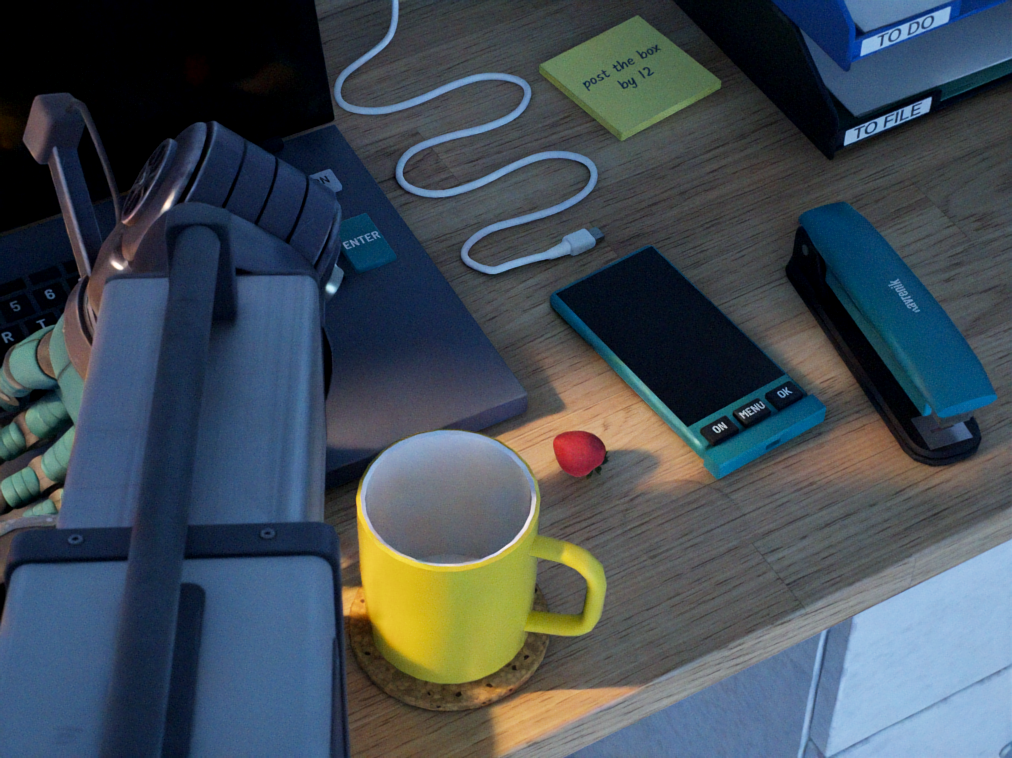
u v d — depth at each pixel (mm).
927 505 1163
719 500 1165
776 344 1236
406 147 1339
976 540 1162
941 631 1248
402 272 1249
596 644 1106
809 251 1243
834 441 1191
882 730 1301
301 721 608
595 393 1213
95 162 1267
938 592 1215
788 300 1258
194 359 708
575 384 1217
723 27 1383
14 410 1119
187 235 772
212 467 722
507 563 1024
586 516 1158
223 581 659
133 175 1281
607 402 1208
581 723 1081
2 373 1077
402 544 1110
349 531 1151
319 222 913
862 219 1239
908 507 1162
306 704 614
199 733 604
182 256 760
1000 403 1209
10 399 1099
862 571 1135
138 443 734
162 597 607
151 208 901
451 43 1400
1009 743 1400
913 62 1364
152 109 1267
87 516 700
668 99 1358
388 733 1072
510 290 1262
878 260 1210
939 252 1283
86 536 675
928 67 1361
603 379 1219
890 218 1301
